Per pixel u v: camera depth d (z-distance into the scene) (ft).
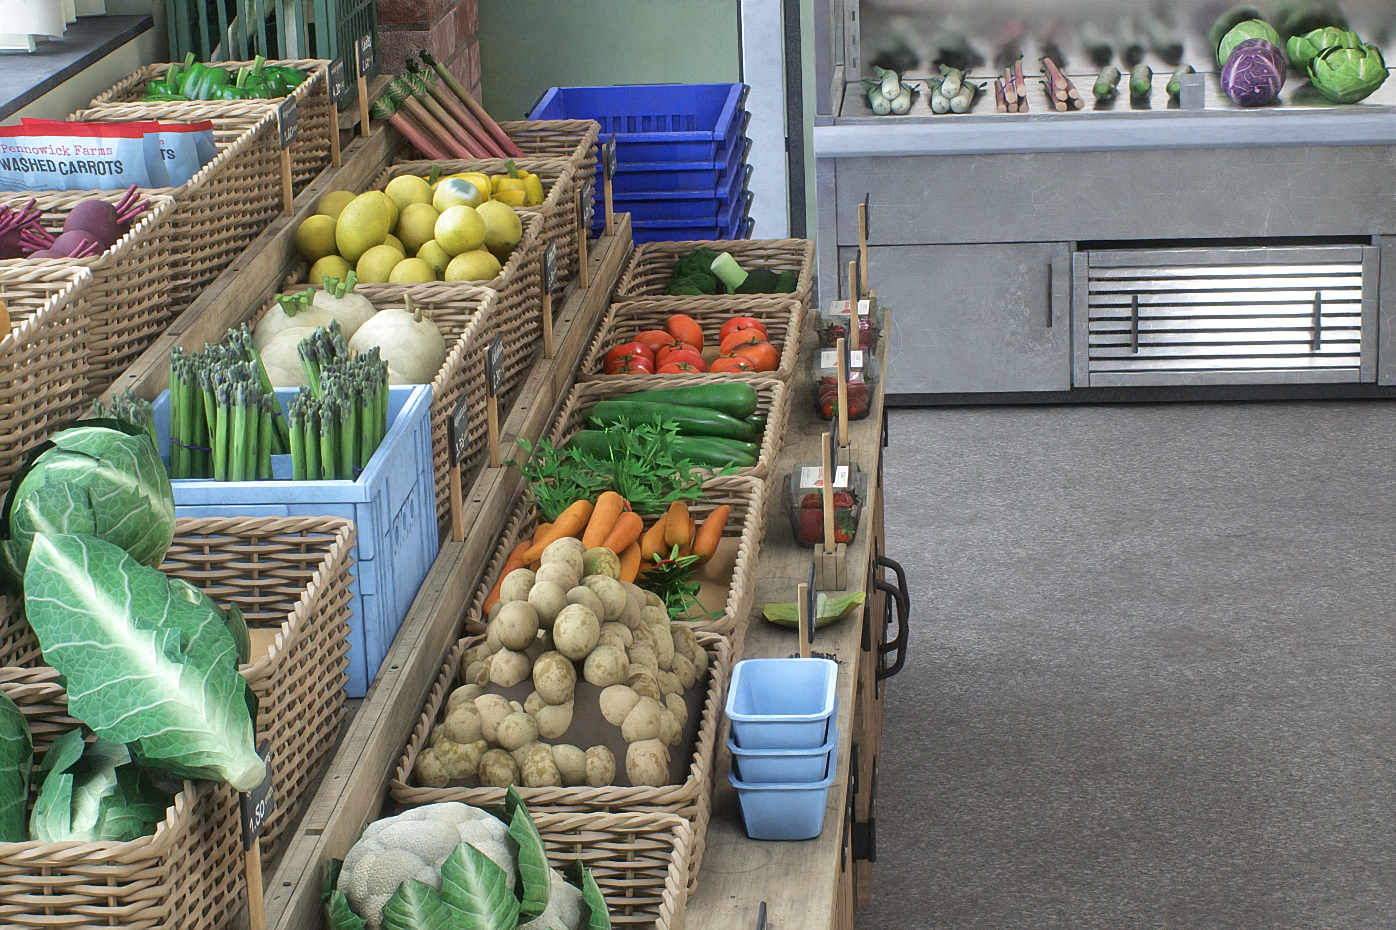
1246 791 14.970
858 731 12.962
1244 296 21.106
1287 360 21.207
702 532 11.017
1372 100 21.484
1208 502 19.337
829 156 21.030
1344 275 21.303
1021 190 21.029
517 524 11.099
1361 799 14.824
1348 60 21.224
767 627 11.091
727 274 14.677
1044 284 21.218
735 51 23.679
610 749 8.866
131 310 10.707
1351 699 16.066
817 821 9.250
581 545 9.535
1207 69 22.784
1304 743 15.521
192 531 9.285
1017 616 17.472
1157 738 15.658
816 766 9.187
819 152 20.997
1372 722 15.752
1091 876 14.106
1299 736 15.611
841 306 14.632
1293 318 21.134
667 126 16.899
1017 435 20.905
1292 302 21.421
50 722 7.984
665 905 7.970
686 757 9.173
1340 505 19.177
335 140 13.647
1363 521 18.859
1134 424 21.048
